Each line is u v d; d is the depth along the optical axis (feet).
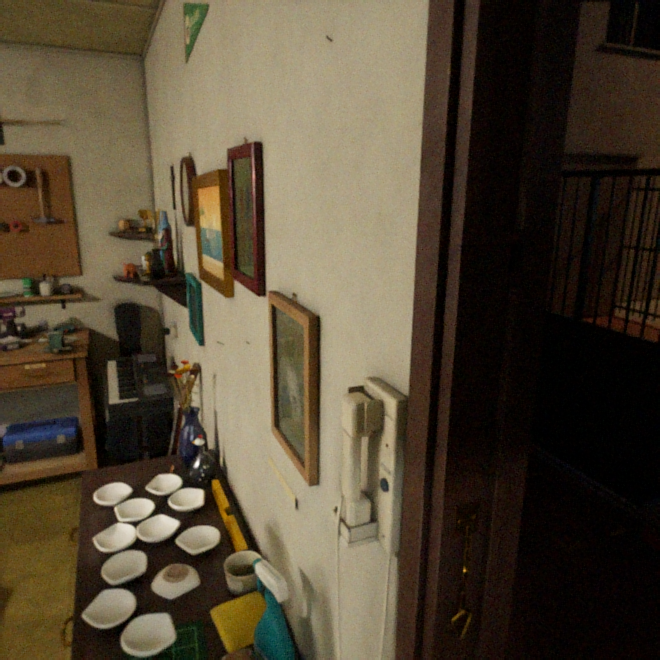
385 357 2.264
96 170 11.020
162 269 8.334
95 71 10.593
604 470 10.638
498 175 1.702
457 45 1.619
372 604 2.628
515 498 2.102
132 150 11.192
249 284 4.062
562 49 1.682
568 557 8.889
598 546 9.171
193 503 5.690
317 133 2.735
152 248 11.818
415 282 1.919
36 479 11.026
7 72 10.045
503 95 1.638
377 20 2.072
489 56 1.587
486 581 2.097
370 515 2.329
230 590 4.495
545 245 1.849
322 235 2.797
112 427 11.501
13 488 10.693
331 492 3.021
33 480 10.988
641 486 9.918
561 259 23.840
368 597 2.666
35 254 10.891
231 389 5.472
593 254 24.535
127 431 11.623
